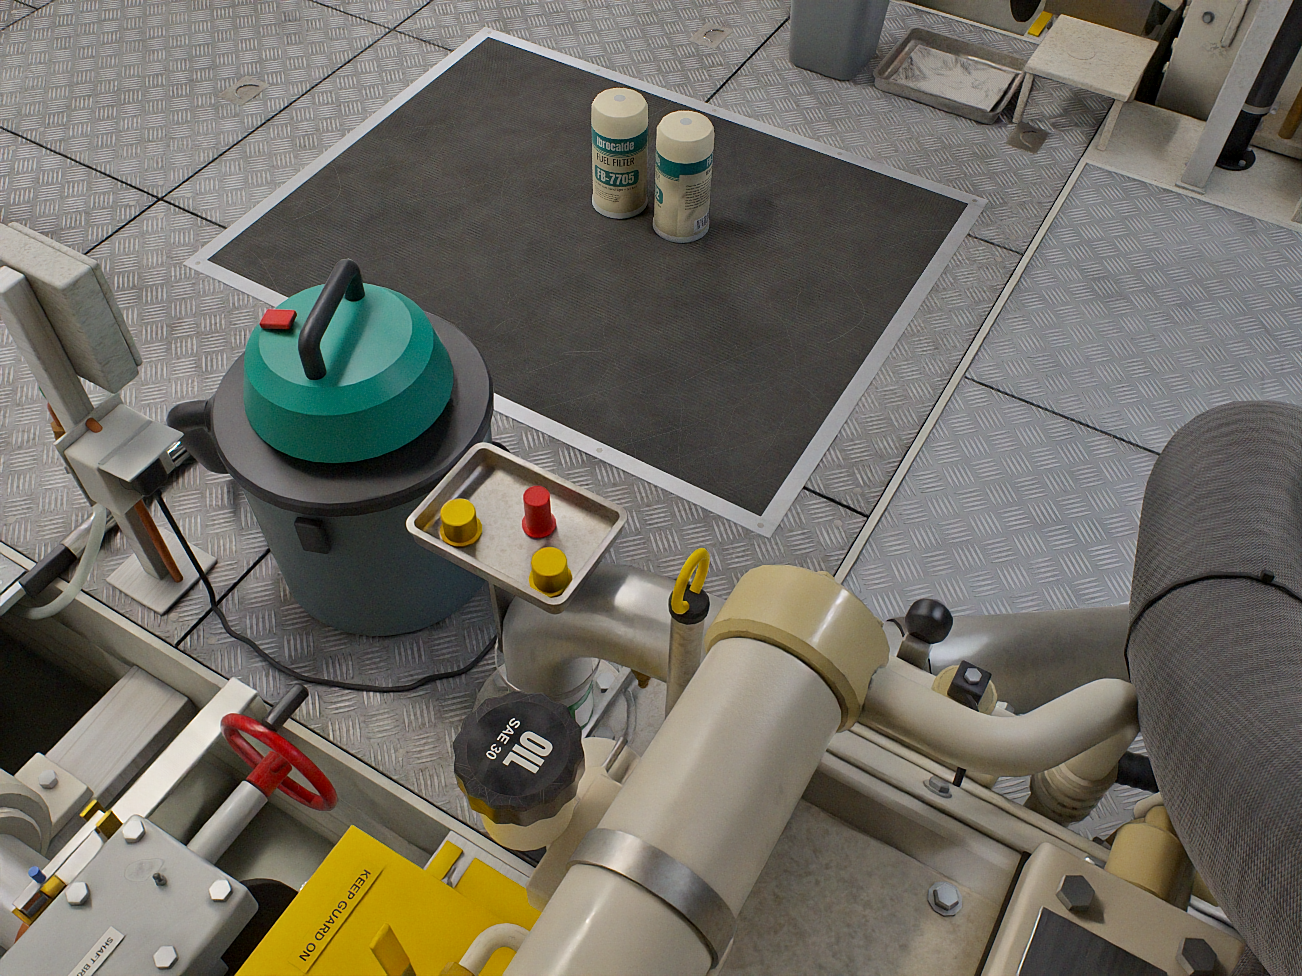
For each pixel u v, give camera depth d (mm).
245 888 1015
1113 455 1648
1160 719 650
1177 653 680
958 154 2087
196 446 1456
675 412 1689
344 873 1016
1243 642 656
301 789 1126
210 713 1304
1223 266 1904
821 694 658
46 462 1619
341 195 1993
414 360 1219
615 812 619
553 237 1930
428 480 1233
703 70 2246
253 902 1031
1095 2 2324
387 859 1024
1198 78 2166
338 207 1972
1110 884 638
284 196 1988
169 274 1864
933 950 656
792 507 1584
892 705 674
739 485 1605
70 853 1165
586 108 2161
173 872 1020
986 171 2056
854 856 689
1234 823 516
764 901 672
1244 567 740
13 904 1133
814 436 1662
